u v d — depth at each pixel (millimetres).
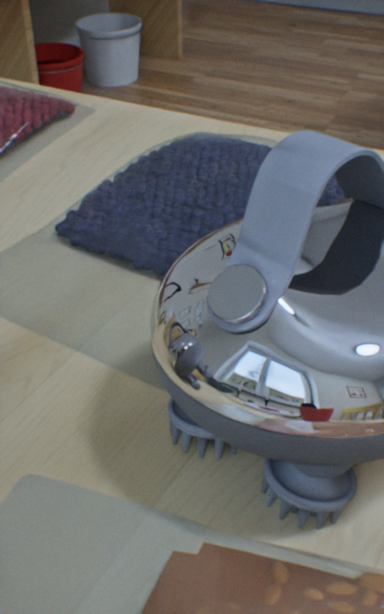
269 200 291
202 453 354
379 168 305
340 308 294
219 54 3104
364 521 335
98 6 3210
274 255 292
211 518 338
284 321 288
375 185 318
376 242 324
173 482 354
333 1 3527
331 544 326
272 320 289
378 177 312
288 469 327
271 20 3440
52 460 367
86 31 2742
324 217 341
